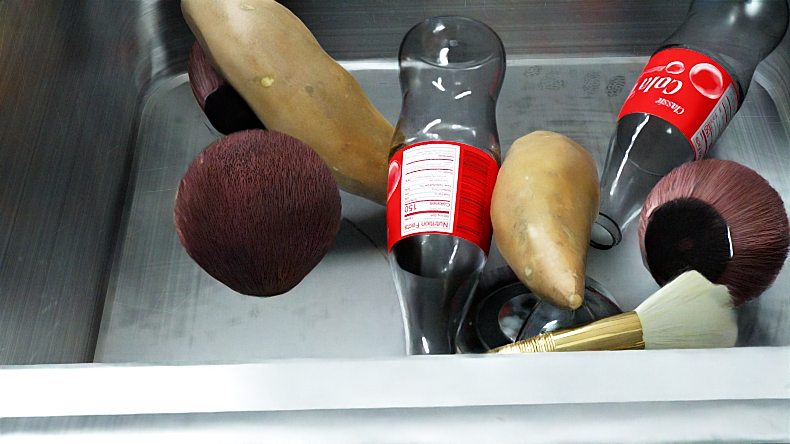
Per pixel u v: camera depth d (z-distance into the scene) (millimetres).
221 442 377
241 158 653
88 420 385
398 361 400
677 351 401
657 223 722
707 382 392
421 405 387
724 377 393
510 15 911
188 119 890
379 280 778
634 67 923
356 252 795
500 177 722
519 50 927
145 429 381
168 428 381
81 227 736
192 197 660
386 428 379
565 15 912
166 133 880
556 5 907
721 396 388
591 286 770
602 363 398
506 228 690
